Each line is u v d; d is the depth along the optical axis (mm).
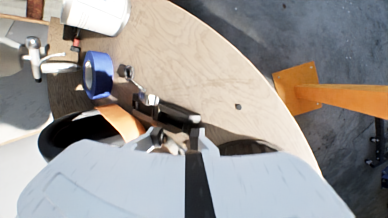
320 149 624
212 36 116
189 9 863
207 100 139
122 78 206
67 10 71
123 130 157
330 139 562
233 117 130
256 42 722
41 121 171
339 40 364
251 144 120
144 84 180
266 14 609
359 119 374
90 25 123
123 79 205
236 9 699
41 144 63
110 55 213
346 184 449
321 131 605
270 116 110
